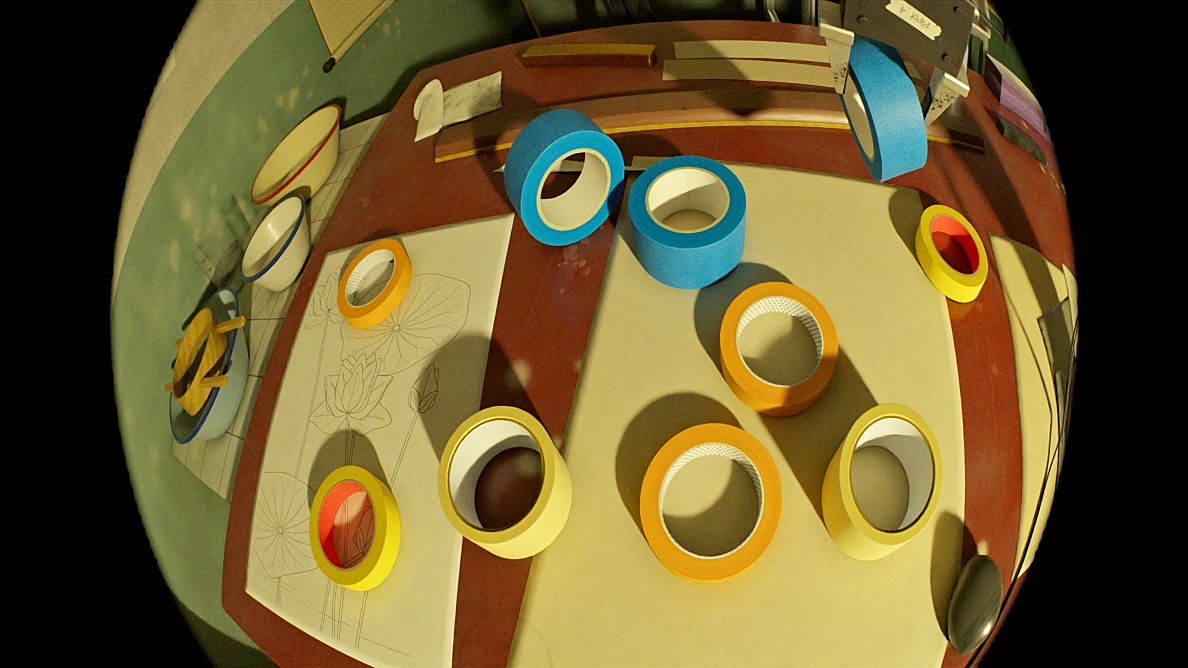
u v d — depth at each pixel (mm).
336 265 580
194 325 551
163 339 565
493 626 313
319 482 407
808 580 283
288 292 666
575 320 446
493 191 575
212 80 622
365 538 367
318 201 793
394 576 345
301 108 997
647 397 391
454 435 350
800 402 338
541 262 494
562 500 335
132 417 409
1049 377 266
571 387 411
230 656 532
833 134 517
